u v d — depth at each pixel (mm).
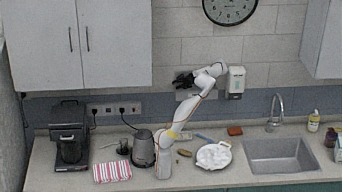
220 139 3322
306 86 3343
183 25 2999
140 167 3055
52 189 2890
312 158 3162
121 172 3008
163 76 3186
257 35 3088
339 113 3502
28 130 3316
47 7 2516
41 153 3173
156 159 2928
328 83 3347
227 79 3202
